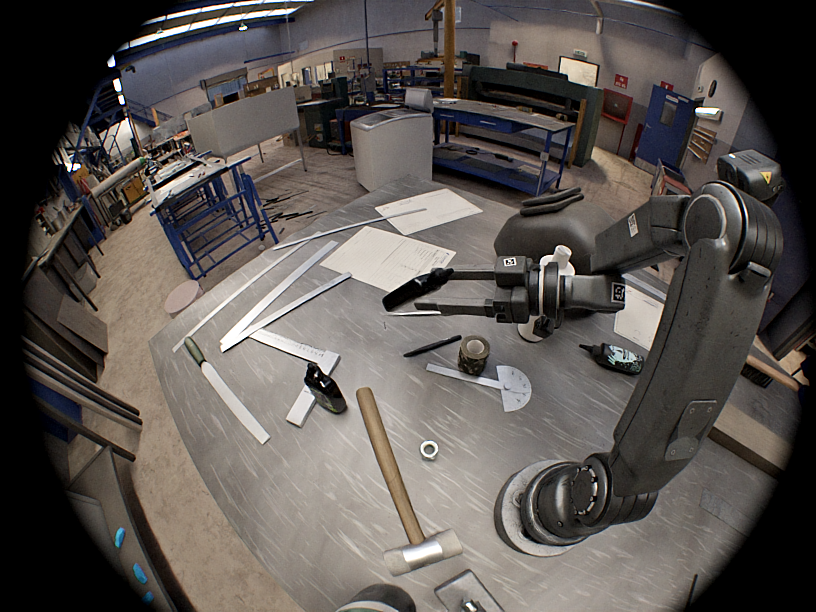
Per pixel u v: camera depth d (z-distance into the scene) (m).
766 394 0.385
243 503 0.344
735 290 0.093
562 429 0.432
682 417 0.123
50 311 0.989
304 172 3.698
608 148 5.186
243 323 0.597
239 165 1.756
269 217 2.794
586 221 0.467
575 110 3.760
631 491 0.150
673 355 0.130
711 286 0.100
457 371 0.516
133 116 8.190
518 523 0.302
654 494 0.155
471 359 0.478
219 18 6.873
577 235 0.466
